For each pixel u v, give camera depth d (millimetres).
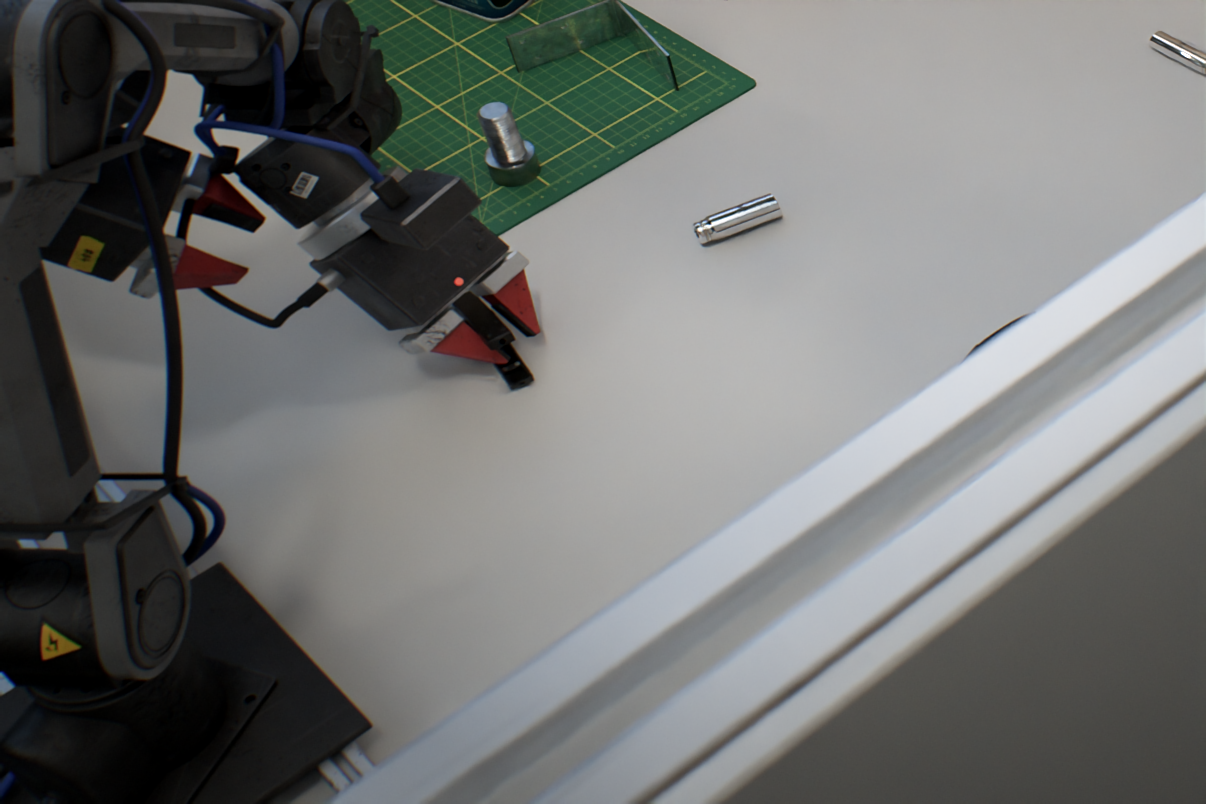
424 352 1079
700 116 1279
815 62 1318
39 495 797
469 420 1092
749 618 284
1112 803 367
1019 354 311
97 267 1024
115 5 805
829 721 265
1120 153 1224
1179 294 327
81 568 830
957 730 297
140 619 823
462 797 261
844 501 291
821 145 1251
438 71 1337
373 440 1086
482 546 1024
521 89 1315
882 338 1117
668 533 1021
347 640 984
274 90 1004
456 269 1084
